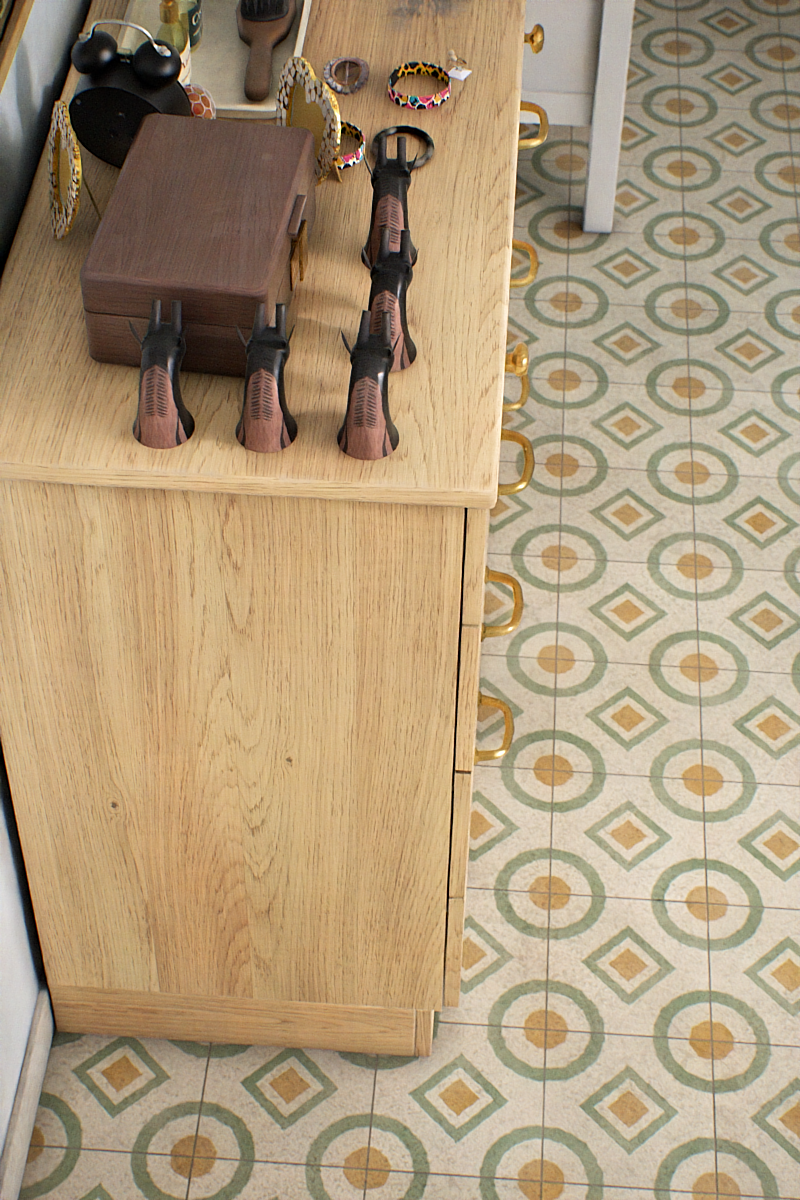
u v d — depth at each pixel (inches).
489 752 97.40
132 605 77.70
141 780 85.05
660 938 103.28
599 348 134.44
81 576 76.78
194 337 73.93
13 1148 91.45
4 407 73.86
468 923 103.69
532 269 108.93
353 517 73.72
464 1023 99.75
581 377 132.44
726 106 153.77
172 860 88.77
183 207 75.45
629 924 103.82
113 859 89.00
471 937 103.13
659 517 123.81
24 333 76.68
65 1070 97.62
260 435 72.03
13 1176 91.79
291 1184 93.84
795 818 108.56
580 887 105.31
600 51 132.97
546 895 104.94
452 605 76.55
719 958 102.54
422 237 81.10
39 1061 95.94
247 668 79.76
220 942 92.85
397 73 88.20
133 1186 93.64
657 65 157.39
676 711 113.44
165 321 73.60
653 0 163.77
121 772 84.77
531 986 101.24
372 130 86.03
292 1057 98.31
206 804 85.89
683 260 140.95
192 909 91.21
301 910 90.71
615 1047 98.99
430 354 76.27
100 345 74.80
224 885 89.79
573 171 147.80
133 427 73.08
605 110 136.01
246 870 88.92
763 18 162.23
